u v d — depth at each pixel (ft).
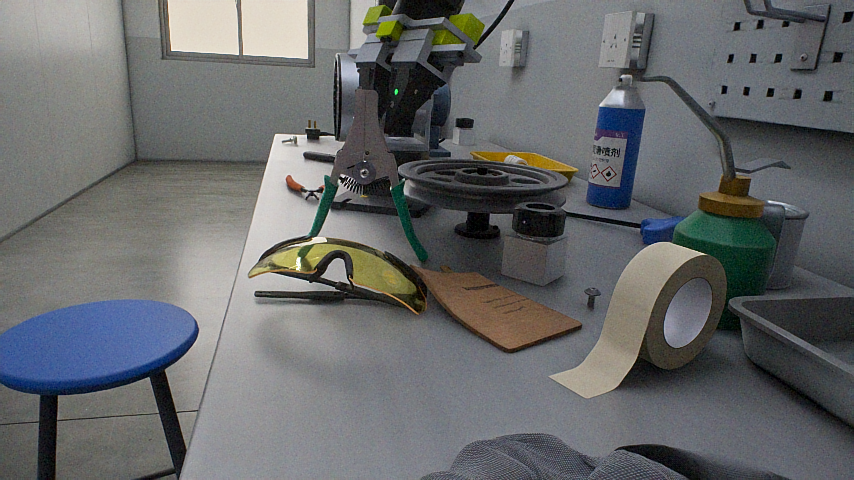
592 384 1.194
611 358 1.229
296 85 19.536
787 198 2.170
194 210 13.273
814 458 0.995
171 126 19.083
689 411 1.117
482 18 5.673
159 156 19.277
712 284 1.263
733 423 1.085
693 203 2.685
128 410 5.691
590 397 1.145
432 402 1.099
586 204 2.917
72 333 3.026
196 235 11.415
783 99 2.105
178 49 18.933
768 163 1.537
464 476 0.714
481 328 1.396
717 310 1.305
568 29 3.893
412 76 1.674
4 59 10.538
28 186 11.430
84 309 3.312
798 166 2.121
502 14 2.646
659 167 2.933
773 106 2.149
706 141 2.596
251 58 19.352
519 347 1.324
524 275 1.770
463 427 1.027
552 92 4.145
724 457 0.806
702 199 1.520
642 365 1.288
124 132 17.871
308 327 1.382
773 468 0.963
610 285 1.781
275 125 19.772
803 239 2.104
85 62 14.608
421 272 1.571
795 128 2.133
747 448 1.012
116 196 14.164
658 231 2.189
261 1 18.942
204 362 6.669
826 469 0.968
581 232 2.378
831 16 1.913
